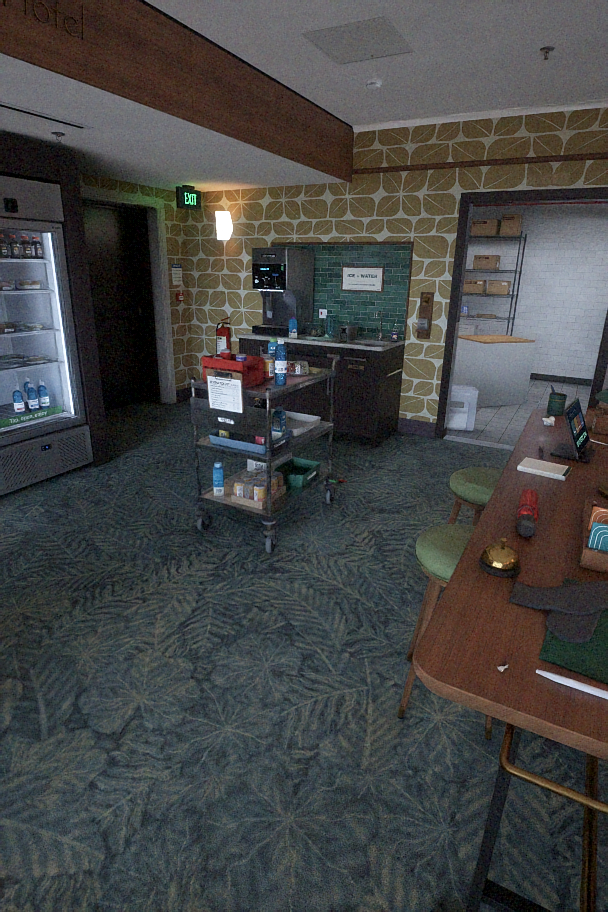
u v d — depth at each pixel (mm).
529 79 3258
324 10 2463
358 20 2556
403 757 1652
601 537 1088
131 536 2991
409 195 4417
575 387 7358
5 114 2713
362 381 4474
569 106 3668
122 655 2066
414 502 3522
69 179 3369
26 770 1573
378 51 2914
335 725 1768
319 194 4801
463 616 943
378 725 1771
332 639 2188
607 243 6890
